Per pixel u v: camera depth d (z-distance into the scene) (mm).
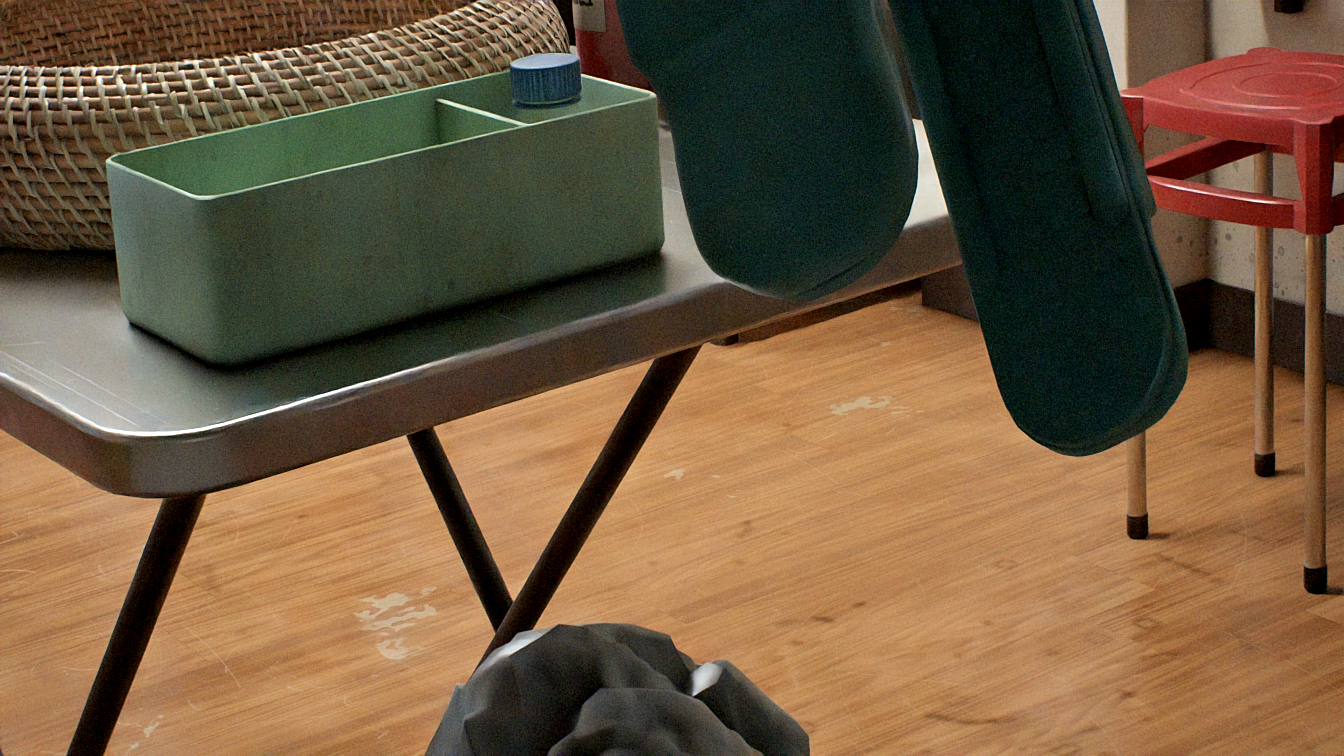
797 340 3947
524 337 1275
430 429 2014
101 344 1315
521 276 1338
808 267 311
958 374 3742
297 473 3567
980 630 2916
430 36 1515
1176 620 2900
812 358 3861
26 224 1474
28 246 1491
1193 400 3564
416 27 1516
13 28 1770
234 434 1186
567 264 1353
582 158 1347
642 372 3861
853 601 3018
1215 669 2777
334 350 1276
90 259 1471
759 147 315
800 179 312
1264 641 2832
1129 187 399
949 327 3949
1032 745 2645
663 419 3659
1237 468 3315
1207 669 2778
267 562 3271
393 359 1255
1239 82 3009
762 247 313
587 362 1296
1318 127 2801
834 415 3619
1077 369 396
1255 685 2734
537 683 185
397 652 2982
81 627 3122
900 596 3021
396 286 1298
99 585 3242
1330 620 2869
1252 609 2912
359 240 1282
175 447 1178
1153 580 3008
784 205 312
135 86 1454
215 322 1251
